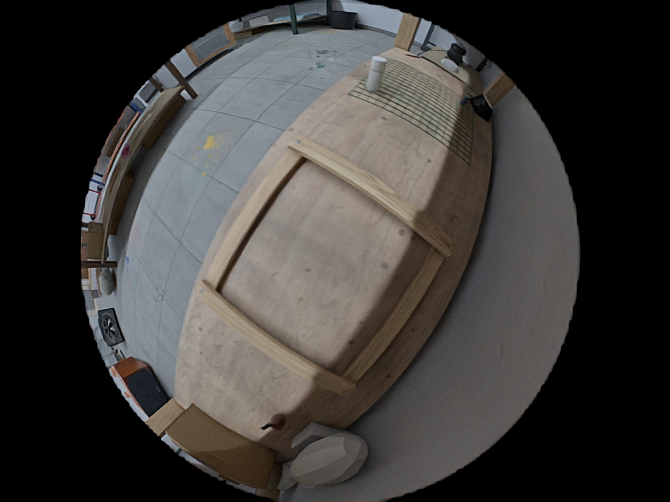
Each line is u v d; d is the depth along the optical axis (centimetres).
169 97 40.6
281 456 32.5
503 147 33.0
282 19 40.6
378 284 33.8
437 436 14.9
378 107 34.6
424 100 34.8
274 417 30.4
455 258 33.9
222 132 59.6
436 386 26.1
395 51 35.6
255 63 60.9
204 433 23.3
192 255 58.5
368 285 33.8
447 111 34.8
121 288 58.0
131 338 57.3
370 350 31.8
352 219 34.1
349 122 34.5
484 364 18.7
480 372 18.4
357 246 34.0
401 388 35.4
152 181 59.3
